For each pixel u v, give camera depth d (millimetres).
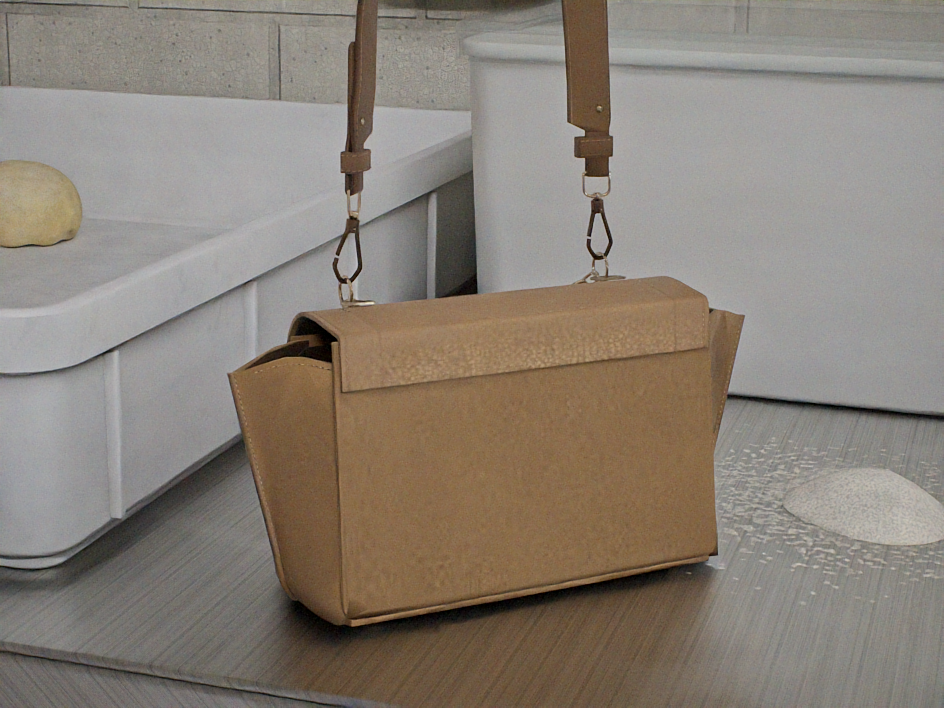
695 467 643
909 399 844
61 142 1248
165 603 614
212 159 1214
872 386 848
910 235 821
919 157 809
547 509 617
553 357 608
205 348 733
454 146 1013
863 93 808
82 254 1132
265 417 585
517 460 608
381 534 589
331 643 584
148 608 610
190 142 1216
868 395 850
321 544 589
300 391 580
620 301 623
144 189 1237
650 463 634
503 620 604
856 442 804
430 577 599
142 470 688
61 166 1253
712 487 648
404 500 591
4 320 603
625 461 629
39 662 579
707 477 646
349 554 585
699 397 640
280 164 1199
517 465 609
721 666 571
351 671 564
